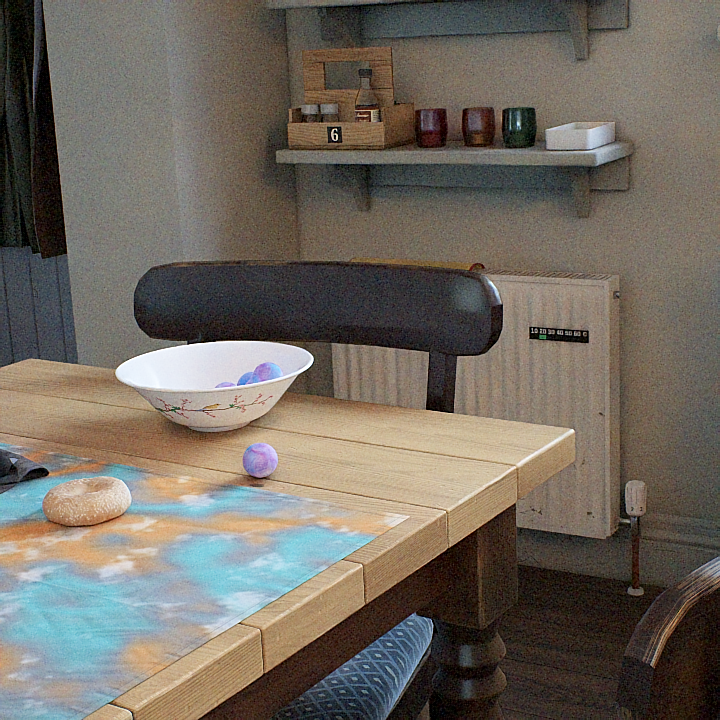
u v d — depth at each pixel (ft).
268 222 10.154
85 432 5.270
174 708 3.222
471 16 9.374
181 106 9.126
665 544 9.593
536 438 4.926
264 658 3.514
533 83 9.333
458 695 5.047
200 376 5.519
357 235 10.284
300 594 3.682
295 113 9.638
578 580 9.862
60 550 4.071
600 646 8.825
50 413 5.557
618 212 9.254
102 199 9.493
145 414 5.477
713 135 8.824
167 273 6.144
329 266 5.962
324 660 4.249
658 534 9.610
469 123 9.631
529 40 9.275
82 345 9.898
